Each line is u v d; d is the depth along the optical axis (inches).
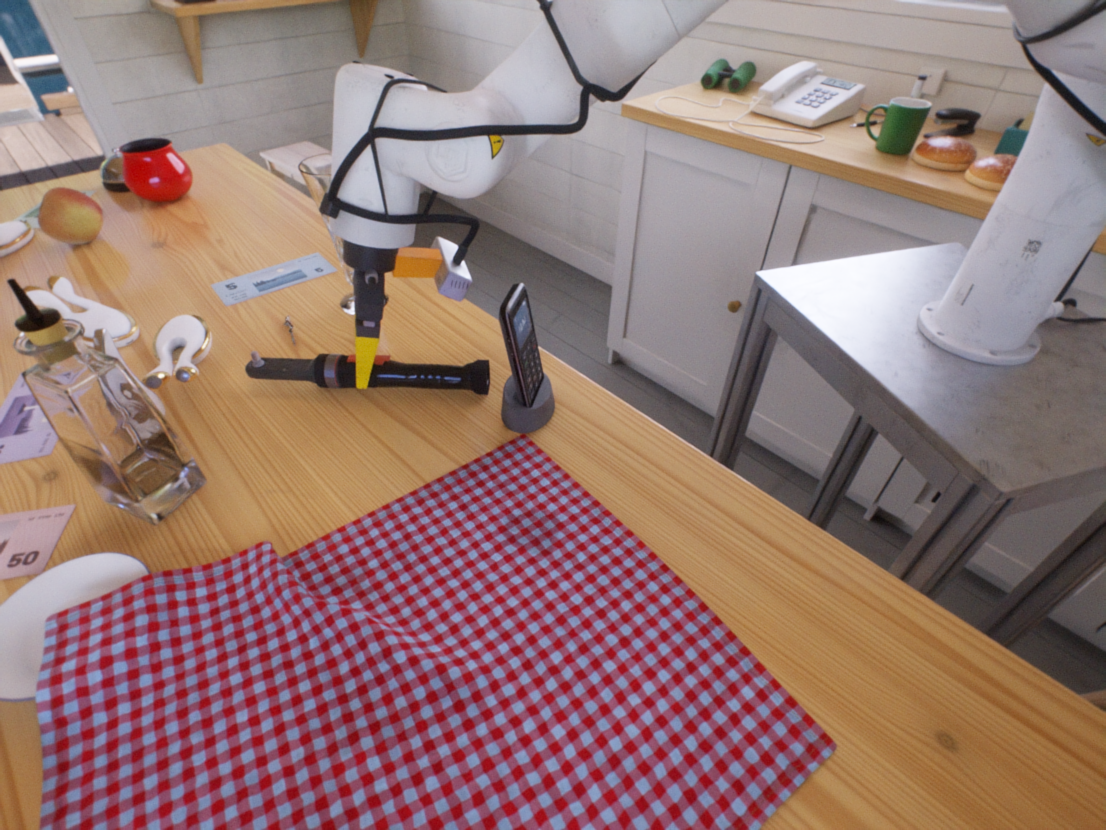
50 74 183.26
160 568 18.01
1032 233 22.49
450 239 116.47
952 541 22.51
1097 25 16.34
